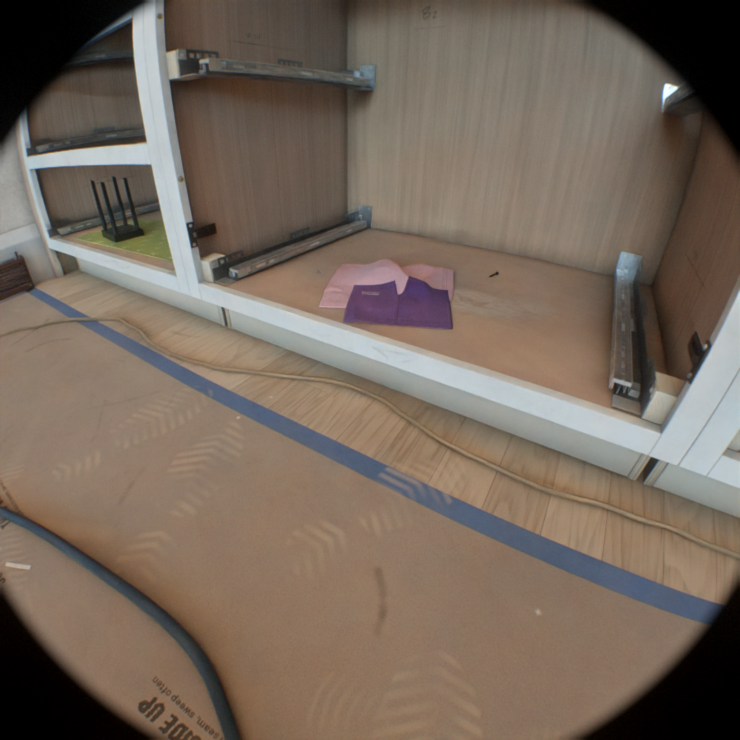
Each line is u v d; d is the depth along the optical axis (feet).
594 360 1.818
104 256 3.104
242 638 1.209
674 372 1.632
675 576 1.363
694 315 1.573
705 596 1.263
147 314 3.217
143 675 1.071
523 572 1.426
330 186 3.490
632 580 1.368
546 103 2.511
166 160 2.093
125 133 3.845
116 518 1.570
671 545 1.485
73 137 3.537
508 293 2.481
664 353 1.884
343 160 3.523
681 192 2.326
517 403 1.669
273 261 2.763
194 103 2.096
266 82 2.475
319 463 1.882
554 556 1.477
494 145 2.850
